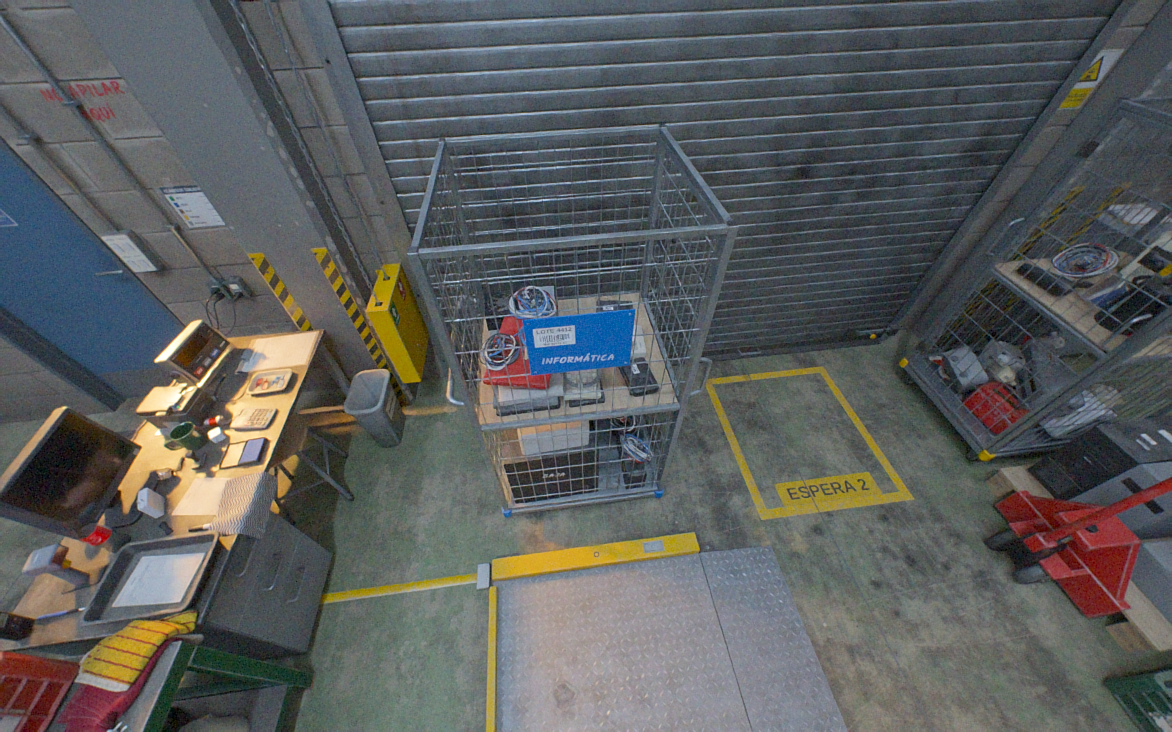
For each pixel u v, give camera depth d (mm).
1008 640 1827
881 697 1705
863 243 2409
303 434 2003
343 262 1962
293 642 1711
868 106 1851
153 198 1829
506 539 2155
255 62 1459
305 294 2031
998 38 1716
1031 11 1660
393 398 2460
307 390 2827
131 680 1120
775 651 1796
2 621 1202
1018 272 2082
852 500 2262
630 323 1222
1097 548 1666
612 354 1311
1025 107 1941
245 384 1904
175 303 2224
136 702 1112
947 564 2038
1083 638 1828
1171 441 1843
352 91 1559
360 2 1399
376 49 1495
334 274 1966
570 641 1815
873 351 2998
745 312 2702
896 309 2865
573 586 1961
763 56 1664
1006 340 2668
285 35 1488
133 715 1094
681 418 1639
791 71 1712
